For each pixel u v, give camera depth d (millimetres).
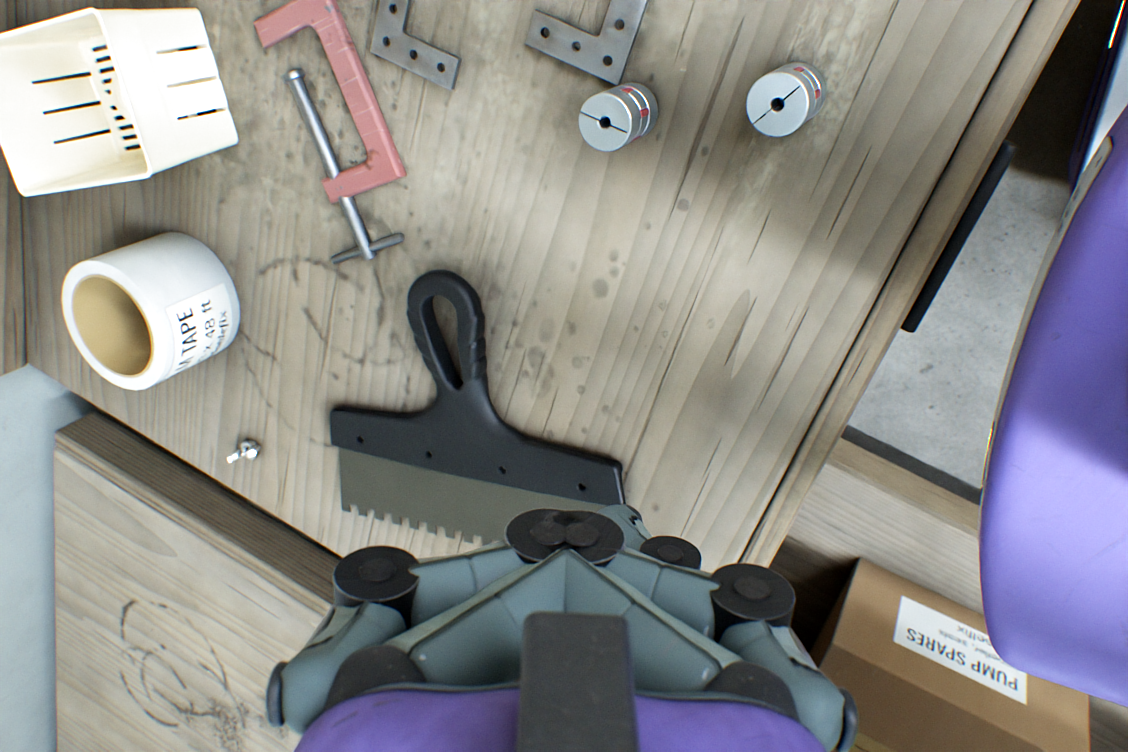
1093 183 372
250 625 881
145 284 658
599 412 615
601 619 128
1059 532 409
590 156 549
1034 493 408
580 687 117
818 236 508
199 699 972
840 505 1354
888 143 475
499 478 658
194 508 869
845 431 1500
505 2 535
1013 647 440
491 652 161
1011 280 1306
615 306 580
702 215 533
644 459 614
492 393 648
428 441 674
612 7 504
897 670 1191
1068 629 425
